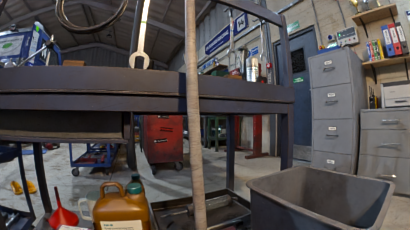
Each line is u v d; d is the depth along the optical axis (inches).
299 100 93.55
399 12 33.82
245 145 137.41
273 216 13.36
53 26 221.57
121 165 83.84
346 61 46.40
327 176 17.93
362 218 12.23
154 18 250.68
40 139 12.05
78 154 97.34
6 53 77.43
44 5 158.33
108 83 14.23
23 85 10.07
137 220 16.81
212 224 27.13
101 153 84.70
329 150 52.60
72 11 213.57
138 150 128.79
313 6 75.80
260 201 15.08
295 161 90.96
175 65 367.63
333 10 65.92
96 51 357.28
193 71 14.90
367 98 54.71
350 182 14.93
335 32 67.33
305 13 82.54
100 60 361.61
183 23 254.69
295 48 94.62
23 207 24.42
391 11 35.04
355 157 44.58
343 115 48.29
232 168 41.10
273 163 90.64
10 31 76.87
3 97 8.88
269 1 108.59
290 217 11.60
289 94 25.41
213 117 135.20
